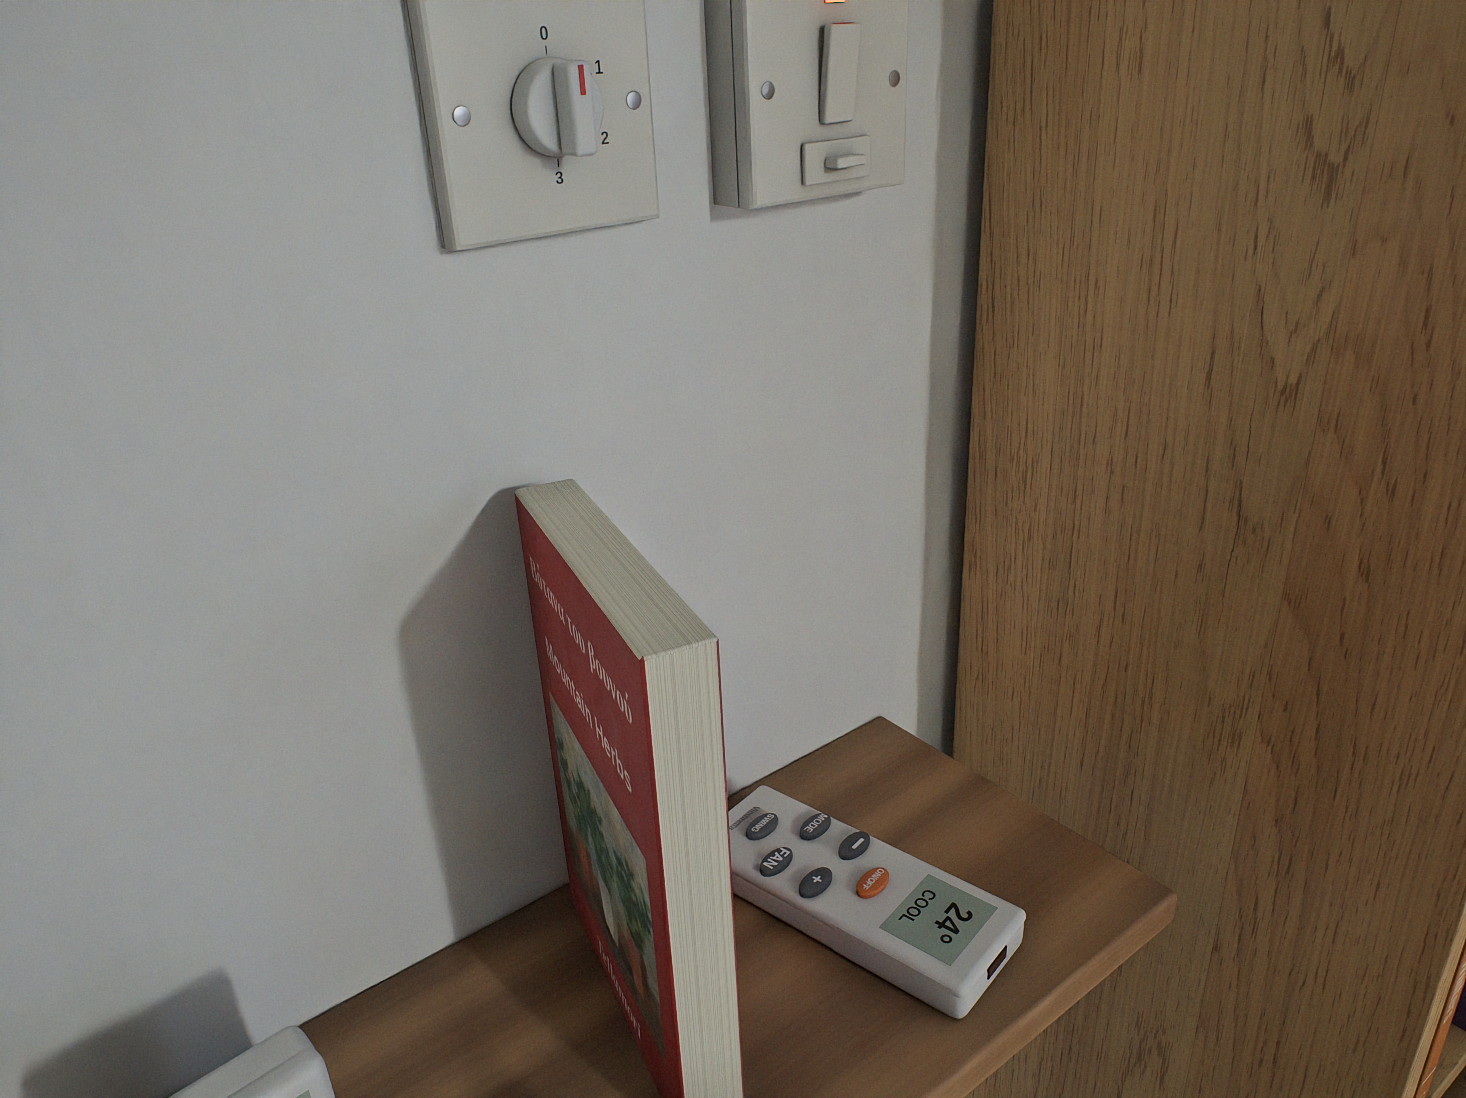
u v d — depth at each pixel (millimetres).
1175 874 560
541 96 365
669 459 477
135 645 363
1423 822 448
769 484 519
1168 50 436
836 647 589
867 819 550
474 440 416
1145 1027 610
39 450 327
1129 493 513
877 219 508
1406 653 433
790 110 425
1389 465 416
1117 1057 636
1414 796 448
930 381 567
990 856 522
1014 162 508
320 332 367
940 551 619
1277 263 427
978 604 614
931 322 553
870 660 611
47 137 304
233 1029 433
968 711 648
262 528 376
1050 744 603
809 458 530
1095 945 470
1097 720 570
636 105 399
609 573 348
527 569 426
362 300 373
